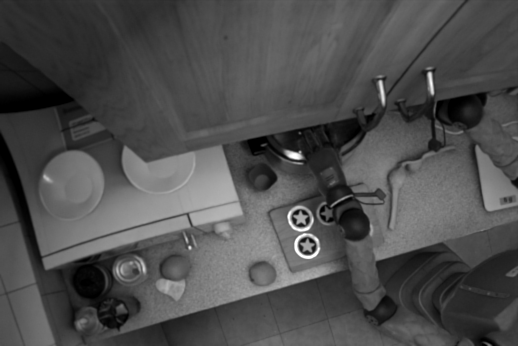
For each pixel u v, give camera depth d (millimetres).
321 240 1278
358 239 997
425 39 482
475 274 1437
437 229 1392
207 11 302
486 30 494
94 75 331
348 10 371
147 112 464
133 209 919
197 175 948
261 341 2167
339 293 2248
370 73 551
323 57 465
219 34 347
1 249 896
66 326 1068
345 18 385
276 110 601
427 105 624
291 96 562
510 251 1485
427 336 1150
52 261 883
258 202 1238
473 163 1402
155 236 947
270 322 2169
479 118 921
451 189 1391
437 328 1173
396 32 444
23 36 269
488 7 426
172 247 1189
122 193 910
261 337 2165
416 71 589
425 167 1360
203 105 506
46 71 304
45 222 868
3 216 891
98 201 848
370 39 456
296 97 571
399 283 1948
